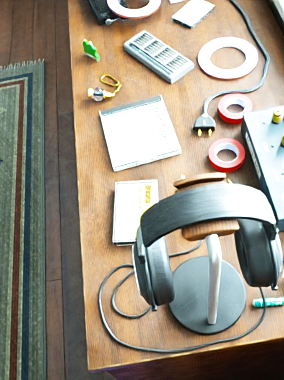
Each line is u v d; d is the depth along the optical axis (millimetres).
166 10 965
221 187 398
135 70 875
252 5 939
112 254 668
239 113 765
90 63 902
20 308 1529
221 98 808
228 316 589
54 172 1833
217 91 819
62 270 1593
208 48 875
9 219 1731
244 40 875
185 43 900
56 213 1725
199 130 764
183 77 848
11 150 1919
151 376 775
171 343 588
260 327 585
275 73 825
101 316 616
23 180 1824
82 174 754
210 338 585
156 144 758
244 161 728
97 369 584
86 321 618
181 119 793
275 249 465
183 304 605
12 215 1739
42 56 2238
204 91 822
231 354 690
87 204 721
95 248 677
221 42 880
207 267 629
